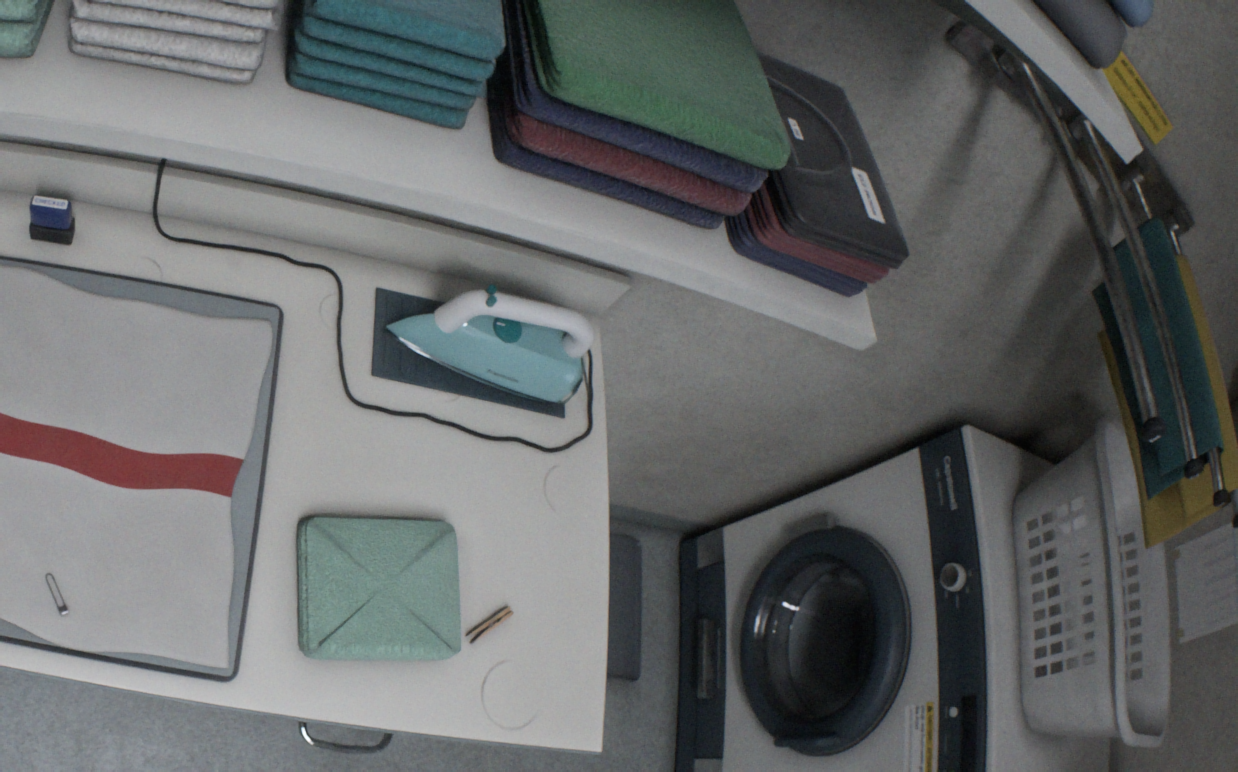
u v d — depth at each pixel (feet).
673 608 6.164
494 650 3.036
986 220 2.136
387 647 2.905
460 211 1.822
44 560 3.017
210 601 3.000
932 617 3.400
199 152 1.819
